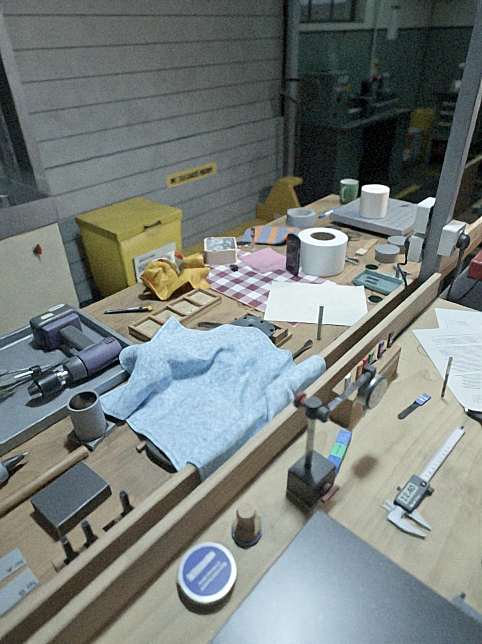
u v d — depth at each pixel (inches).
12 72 85.69
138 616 22.06
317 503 26.95
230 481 26.39
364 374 26.33
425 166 220.78
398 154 189.51
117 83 105.20
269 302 49.84
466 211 152.04
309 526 22.93
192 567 23.18
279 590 20.35
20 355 42.59
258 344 40.67
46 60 91.98
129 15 101.58
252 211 156.91
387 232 63.41
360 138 160.81
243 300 50.31
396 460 29.63
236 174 144.03
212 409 34.38
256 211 158.60
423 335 41.36
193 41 116.67
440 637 18.65
